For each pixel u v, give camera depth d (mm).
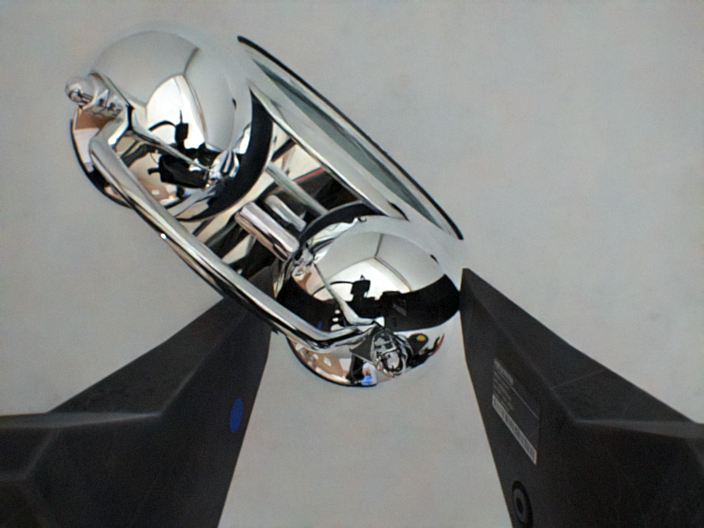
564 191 246
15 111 244
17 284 253
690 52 239
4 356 257
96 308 254
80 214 249
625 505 61
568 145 244
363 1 237
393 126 243
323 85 242
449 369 256
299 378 257
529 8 237
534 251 250
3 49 241
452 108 242
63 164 246
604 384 79
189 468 84
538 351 88
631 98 241
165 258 251
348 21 238
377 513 265
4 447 51
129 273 252
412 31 239
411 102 242
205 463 90
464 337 120
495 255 250
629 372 256
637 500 59
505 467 99
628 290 251
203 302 253
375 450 261
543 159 245
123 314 254
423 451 261
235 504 265
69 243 251
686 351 254
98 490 60
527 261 250
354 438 260
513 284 251
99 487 61
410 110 243
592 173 245
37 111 244
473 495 263
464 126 243
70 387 258
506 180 246
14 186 248
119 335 255
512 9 237
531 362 85
